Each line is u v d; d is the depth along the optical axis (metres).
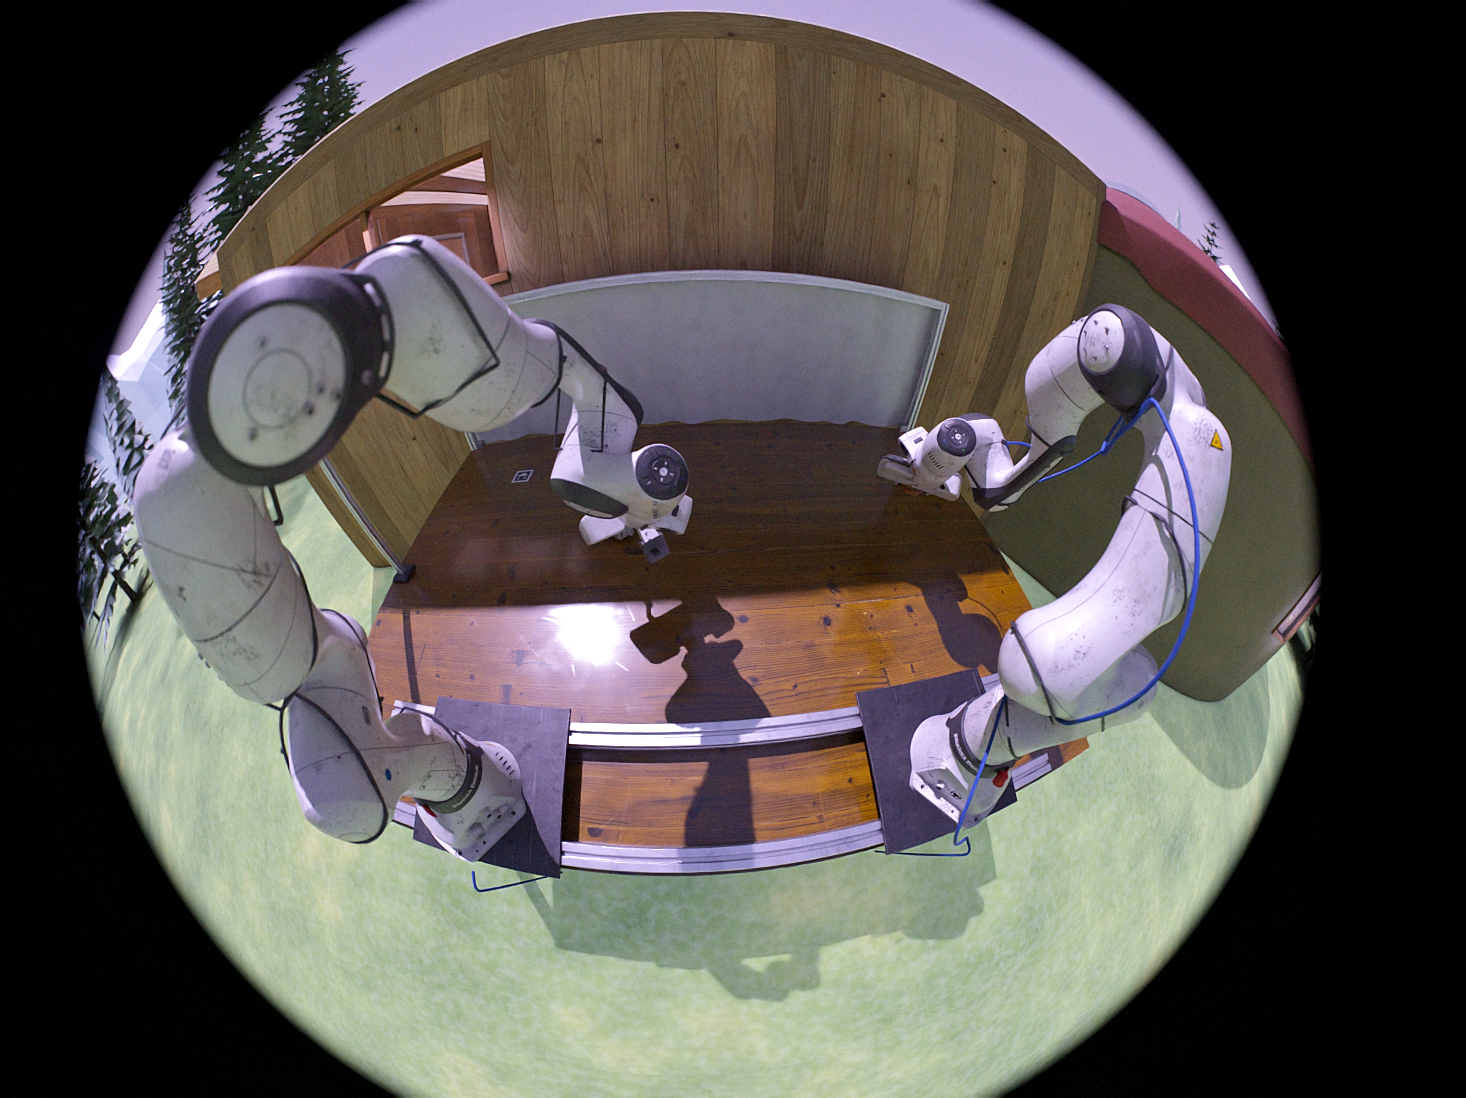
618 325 0.999
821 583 0.793
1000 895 0.693
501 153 0.555
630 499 0.438
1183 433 0.099
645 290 0.918
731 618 0.740
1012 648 0.259
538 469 1.118
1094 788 0.850
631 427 0.465
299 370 0.070
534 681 0.643
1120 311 0.121
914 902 0.794
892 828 0.410
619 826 0.472
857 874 0.924
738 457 1.126
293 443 0.083
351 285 0.084
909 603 0.746
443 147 0.461
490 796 0.387
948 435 0.492
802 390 1.205
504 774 0.444
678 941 0.791
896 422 1.292
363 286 0.093
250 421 0.058
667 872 0.397
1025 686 0.233
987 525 2.000
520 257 0.864
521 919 0.791
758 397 1.217
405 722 0.313
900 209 0.761
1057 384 0.280
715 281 0.910
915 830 0.400
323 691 0.194
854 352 1.070
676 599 0.774
